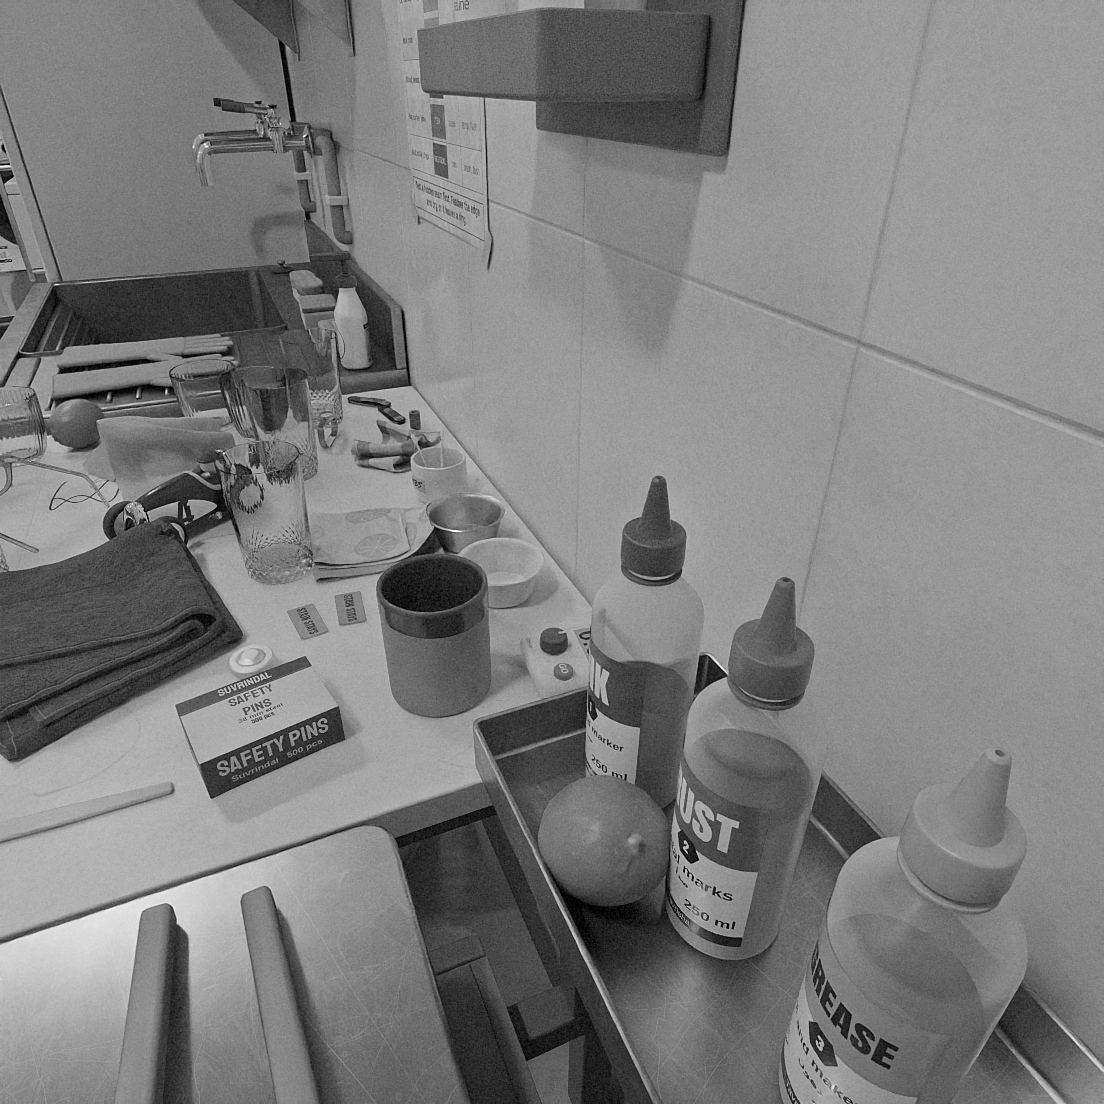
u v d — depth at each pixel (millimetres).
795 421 413
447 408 1084
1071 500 282
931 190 309
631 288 544
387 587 592
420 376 1195
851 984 237
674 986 339
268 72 1763
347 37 1146
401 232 1118
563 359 679
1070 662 296
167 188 1794
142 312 1839
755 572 476
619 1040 296
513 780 438
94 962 394
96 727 590
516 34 390
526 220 690
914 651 369
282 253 1956
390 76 1001
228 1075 349
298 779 547
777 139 382
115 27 1621
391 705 612
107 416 1109
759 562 470
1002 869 204
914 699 375
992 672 330
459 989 471
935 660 358
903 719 385
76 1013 372
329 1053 357
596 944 356
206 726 543
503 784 395
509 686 631
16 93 1610
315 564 761
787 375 411
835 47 338
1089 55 247
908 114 312
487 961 486
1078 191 258
